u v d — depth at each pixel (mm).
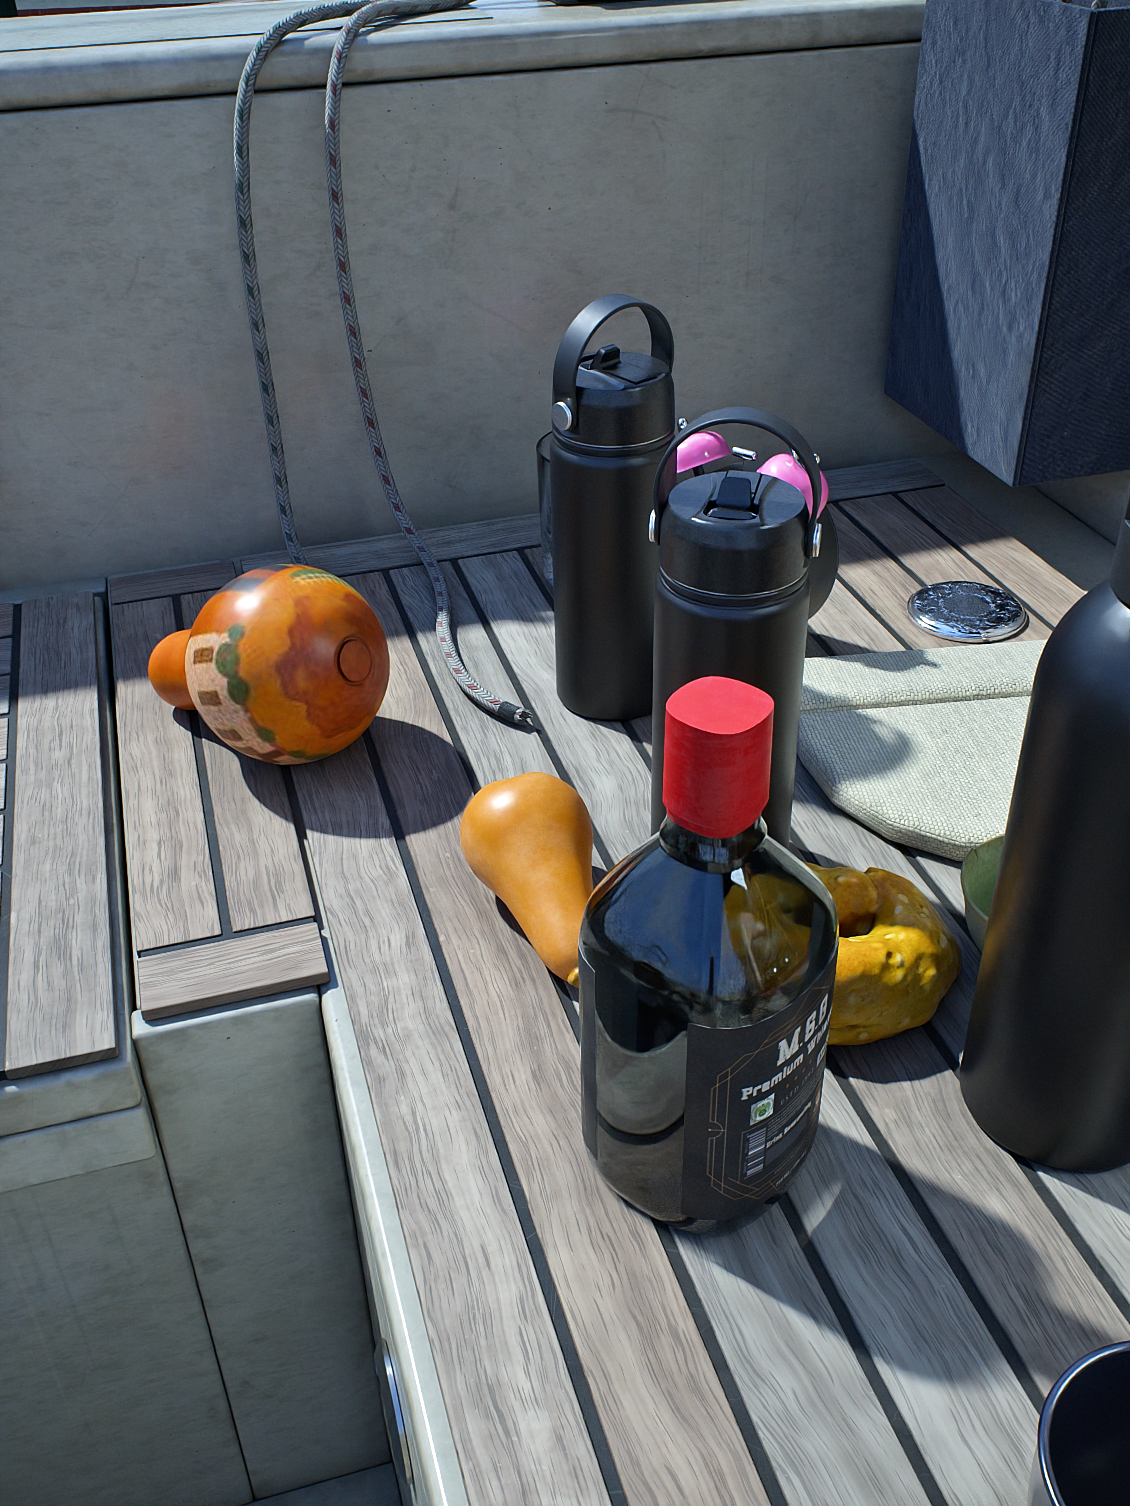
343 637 798
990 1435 506
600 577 832
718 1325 544
